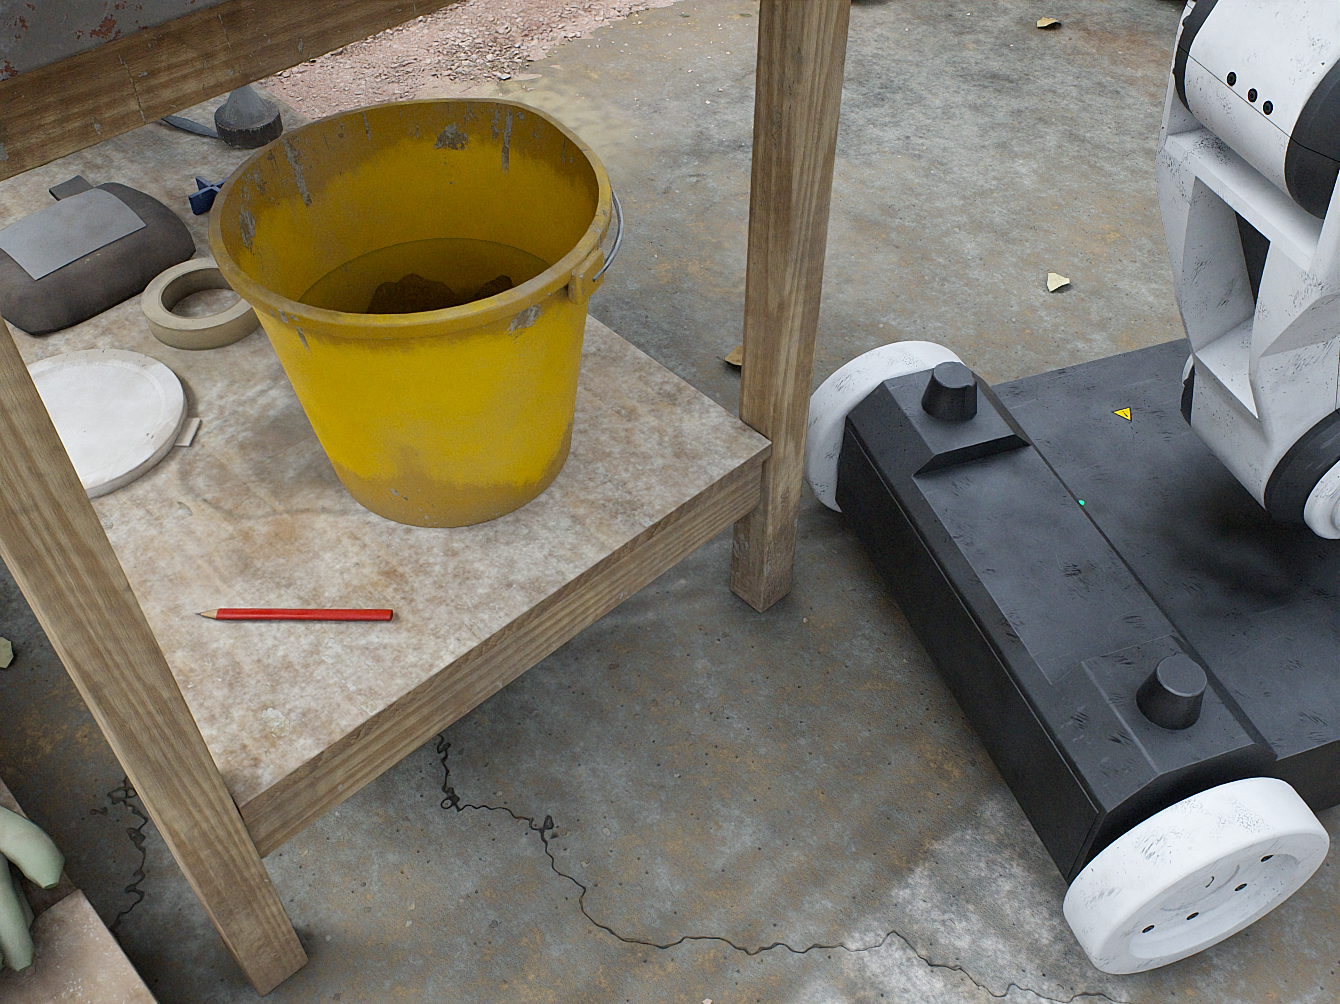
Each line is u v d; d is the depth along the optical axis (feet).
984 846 3.686
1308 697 3.360
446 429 3.127
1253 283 3.270
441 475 3.266
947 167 6.085
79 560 2.207
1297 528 3.764
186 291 4.135
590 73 6.697
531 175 3.447
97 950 2.990
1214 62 2.672
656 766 3.868
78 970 2.958
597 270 3.004
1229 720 3.145
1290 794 3.127
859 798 3.793
